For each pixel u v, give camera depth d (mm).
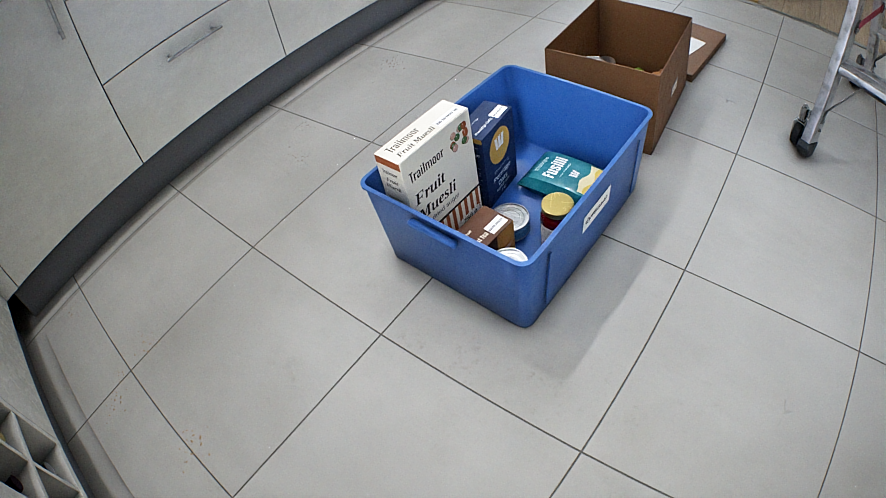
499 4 2016
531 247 1128
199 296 1156
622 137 1151
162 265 1246
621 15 1447
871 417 726
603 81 1211
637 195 1197
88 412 951
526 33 1804
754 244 1053
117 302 1177
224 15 1353
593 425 849
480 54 1729
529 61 1661
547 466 811
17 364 805
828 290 937
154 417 939
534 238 1143
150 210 1417
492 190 1194
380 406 925
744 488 714
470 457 840
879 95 942
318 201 1322
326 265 1172
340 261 1175
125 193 1361
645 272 1048
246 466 858
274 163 1464
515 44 1753
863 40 1682
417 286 1101
